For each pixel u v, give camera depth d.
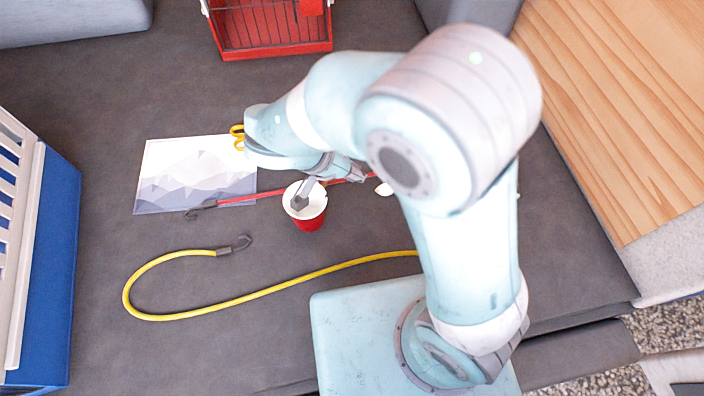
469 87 0.181
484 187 0.198
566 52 0.830
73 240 0.790
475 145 0.178
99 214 0.835
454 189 0.195
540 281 0.778
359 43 1.102
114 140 0.929
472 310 0.312
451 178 0.189
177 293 0.756
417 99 0.178
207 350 0.707
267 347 0.711
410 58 0.201
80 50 1.073
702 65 0.563
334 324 0.588
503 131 0.189
